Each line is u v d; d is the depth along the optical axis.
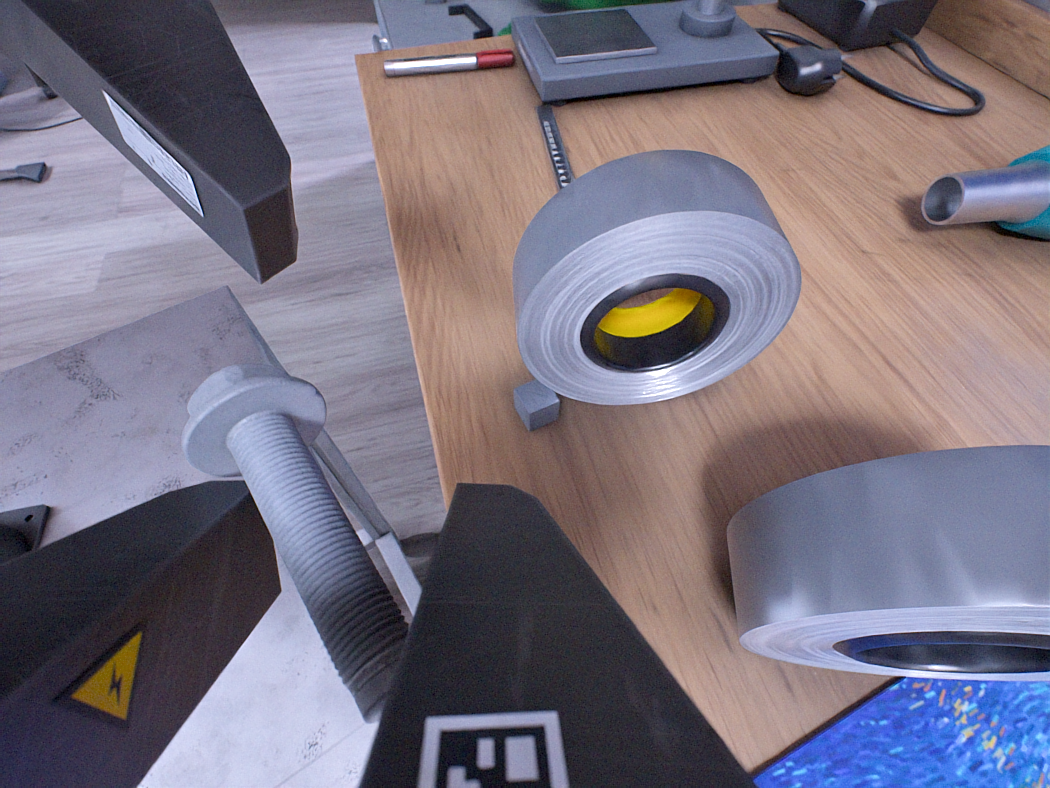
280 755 0.291
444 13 0.730
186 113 0.092
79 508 0.375
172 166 0.095
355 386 1.415
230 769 0.288
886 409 0.305
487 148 0.463
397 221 0.405
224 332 0.471
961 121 0.487
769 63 0.510
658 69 0.491
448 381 0.317
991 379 0.317
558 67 0.487
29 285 1.641
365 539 1.032
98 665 0.058
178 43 0.096
